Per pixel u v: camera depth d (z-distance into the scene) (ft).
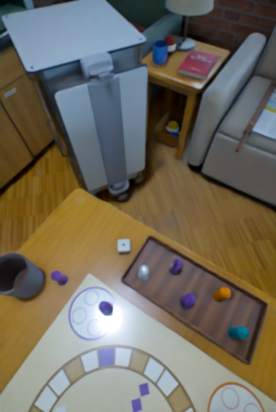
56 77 2.522
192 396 1.333
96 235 1.887
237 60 3.885
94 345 1.462
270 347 1.487
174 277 1.698
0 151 4.338
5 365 1.443
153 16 5.136
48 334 1.494
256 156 3.810
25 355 1.469
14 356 1.467
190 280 1.687
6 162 4.567
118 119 2.919
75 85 2.368
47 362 1.418
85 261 1.778
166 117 5.801
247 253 4.296
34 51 2.513
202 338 1.514
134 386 1.357
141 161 3.957
